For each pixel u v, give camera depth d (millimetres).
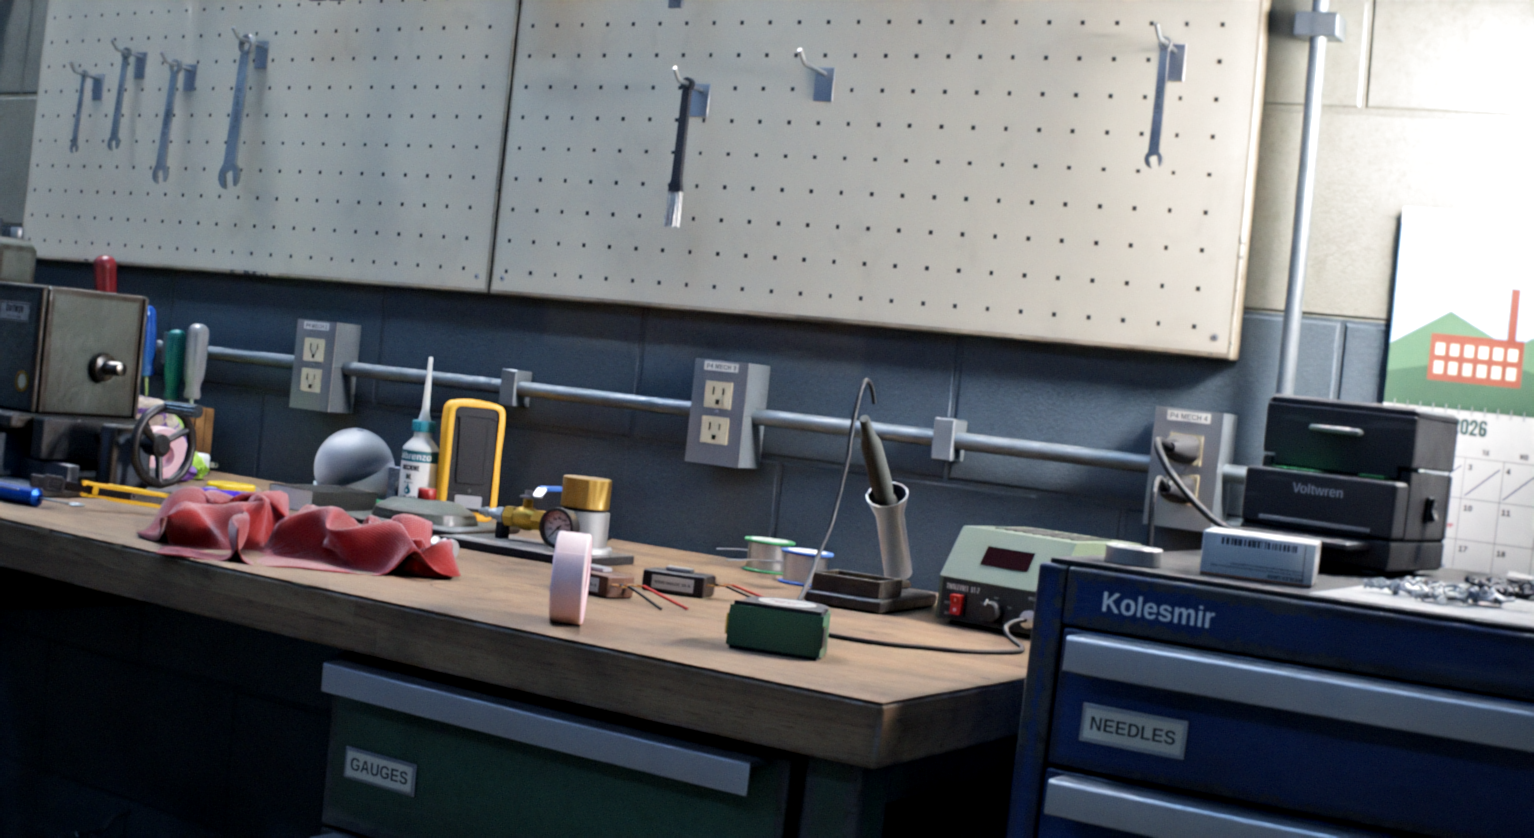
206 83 2720
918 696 1327
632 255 2300
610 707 1406
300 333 2570
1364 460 1535
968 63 2060
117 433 2138
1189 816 1254
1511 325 1753
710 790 1401
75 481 2132
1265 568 1321
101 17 2857
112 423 2210
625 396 2298
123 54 2778
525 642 1450
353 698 1557
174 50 2761
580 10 2352
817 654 1447
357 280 2545
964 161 2061
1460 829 1181
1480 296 1771
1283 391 1857
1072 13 1993
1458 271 1783
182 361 2665
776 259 2189
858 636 1626
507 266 2405
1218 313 1900
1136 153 1952
